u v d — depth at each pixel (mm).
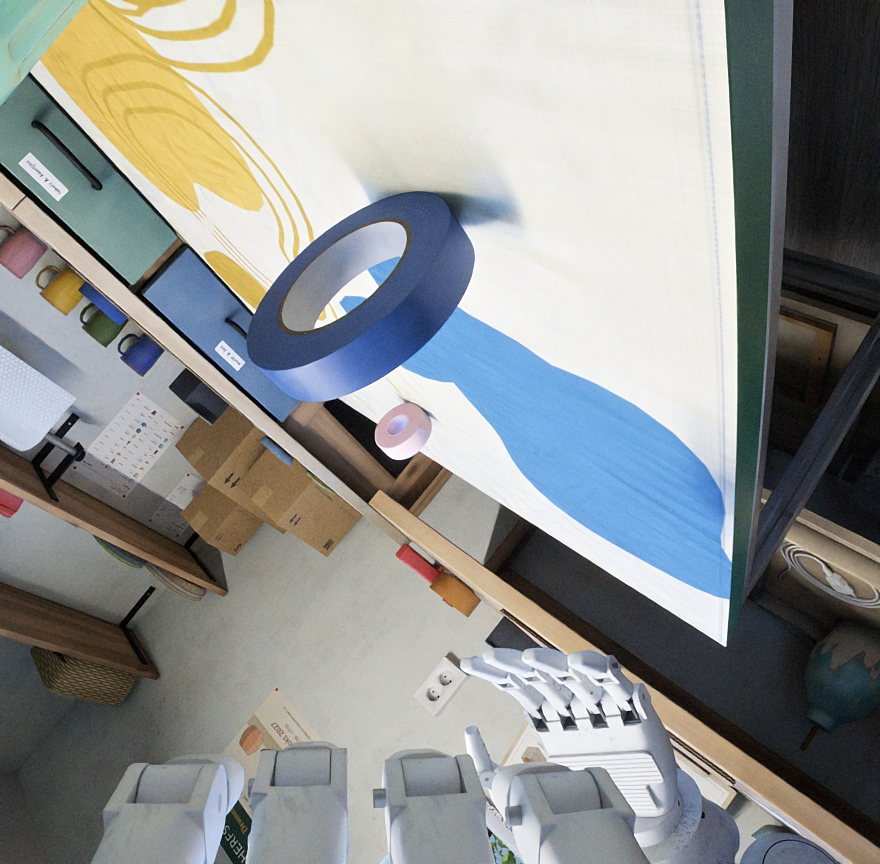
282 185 436
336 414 2172
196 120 436
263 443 1374
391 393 803
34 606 1667
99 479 1736
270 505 1580
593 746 355
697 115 166
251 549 2020
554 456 549
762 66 160
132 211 885
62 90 625
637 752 339
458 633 1604
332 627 1757
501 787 101
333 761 92
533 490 716
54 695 1927
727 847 393
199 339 1063
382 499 1159
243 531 1906
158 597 2077
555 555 1608
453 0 188
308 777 90
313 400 291
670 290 244
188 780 86
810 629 1148
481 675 338
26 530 1636
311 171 381
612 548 688
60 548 1735
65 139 777
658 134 182
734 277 211
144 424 1768
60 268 1420
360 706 1603
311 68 278
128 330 1614
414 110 256
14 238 1246
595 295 287
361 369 269
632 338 296
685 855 347
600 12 158
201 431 1813
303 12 244
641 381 325
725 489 361
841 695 956
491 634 1383
